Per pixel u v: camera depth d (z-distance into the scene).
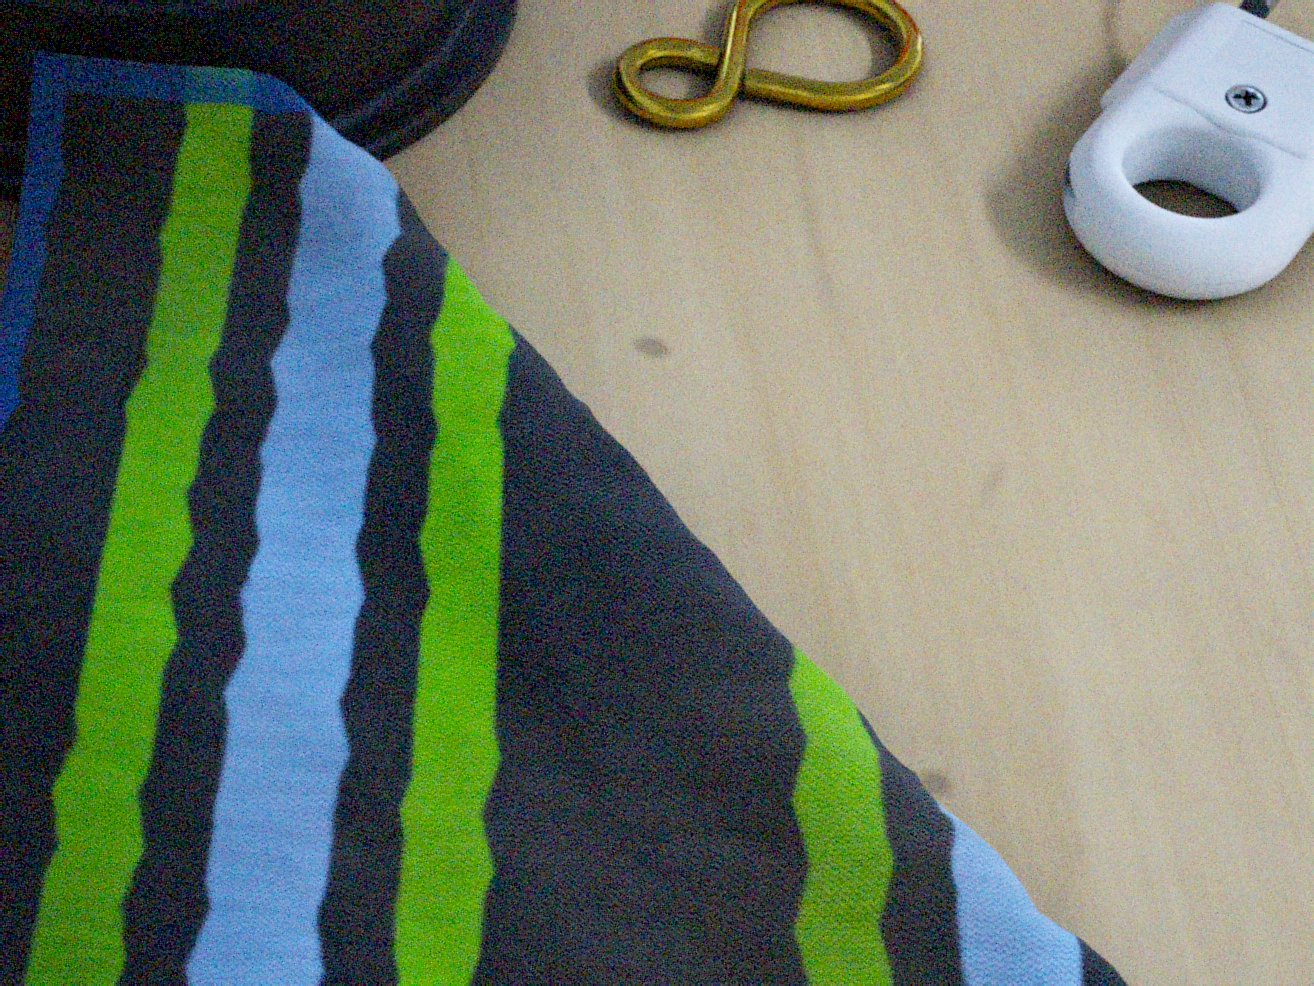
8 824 0.339
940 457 0.400
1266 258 0.422
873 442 0.400
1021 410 0.408
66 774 0.345
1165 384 0.415
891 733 0.369
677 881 0.344
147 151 0.402
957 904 0.342
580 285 0.411
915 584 0.385
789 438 0.398
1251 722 0.379
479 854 0.345
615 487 0.369
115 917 0.333
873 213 0.429
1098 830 0.364
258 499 0.373
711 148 0.433
